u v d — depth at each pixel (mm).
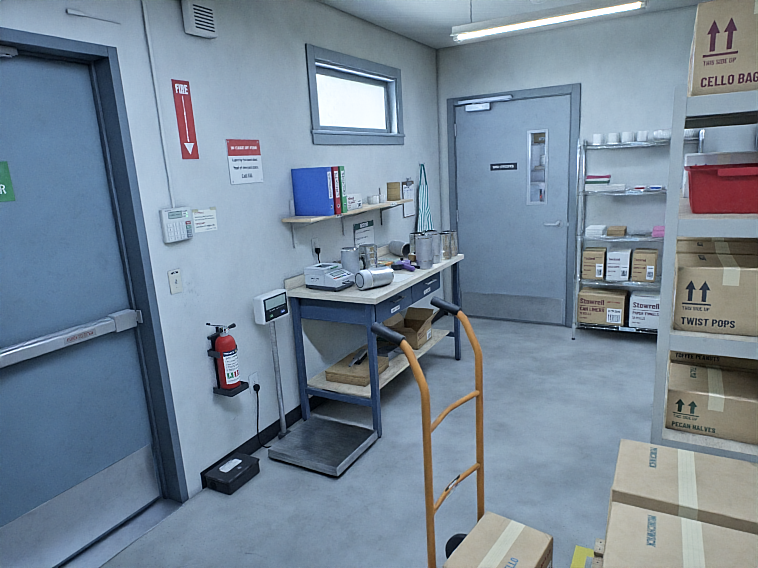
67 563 2294
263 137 3022
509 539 1720
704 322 1877
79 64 2208
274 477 2852
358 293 3090
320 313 3241
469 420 3348
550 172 4793
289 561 2235
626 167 4479
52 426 2204
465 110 4986
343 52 3677
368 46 3963
